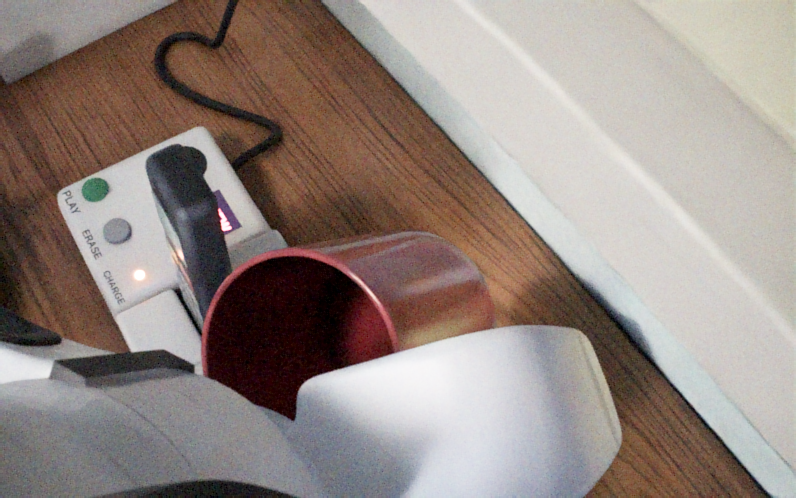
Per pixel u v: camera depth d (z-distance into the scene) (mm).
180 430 201
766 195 114
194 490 143
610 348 663
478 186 726
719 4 128
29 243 694
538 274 690
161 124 749
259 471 214
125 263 645
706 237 111
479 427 251
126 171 682
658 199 114
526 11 128
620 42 125
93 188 670
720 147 117
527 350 259
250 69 778
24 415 181
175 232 523
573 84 122
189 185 509
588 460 262
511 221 711
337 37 796
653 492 613
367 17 766
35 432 174
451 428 252
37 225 701
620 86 122
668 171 115
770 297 107
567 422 260
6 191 716
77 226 660
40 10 732
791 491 590
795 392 109
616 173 119
